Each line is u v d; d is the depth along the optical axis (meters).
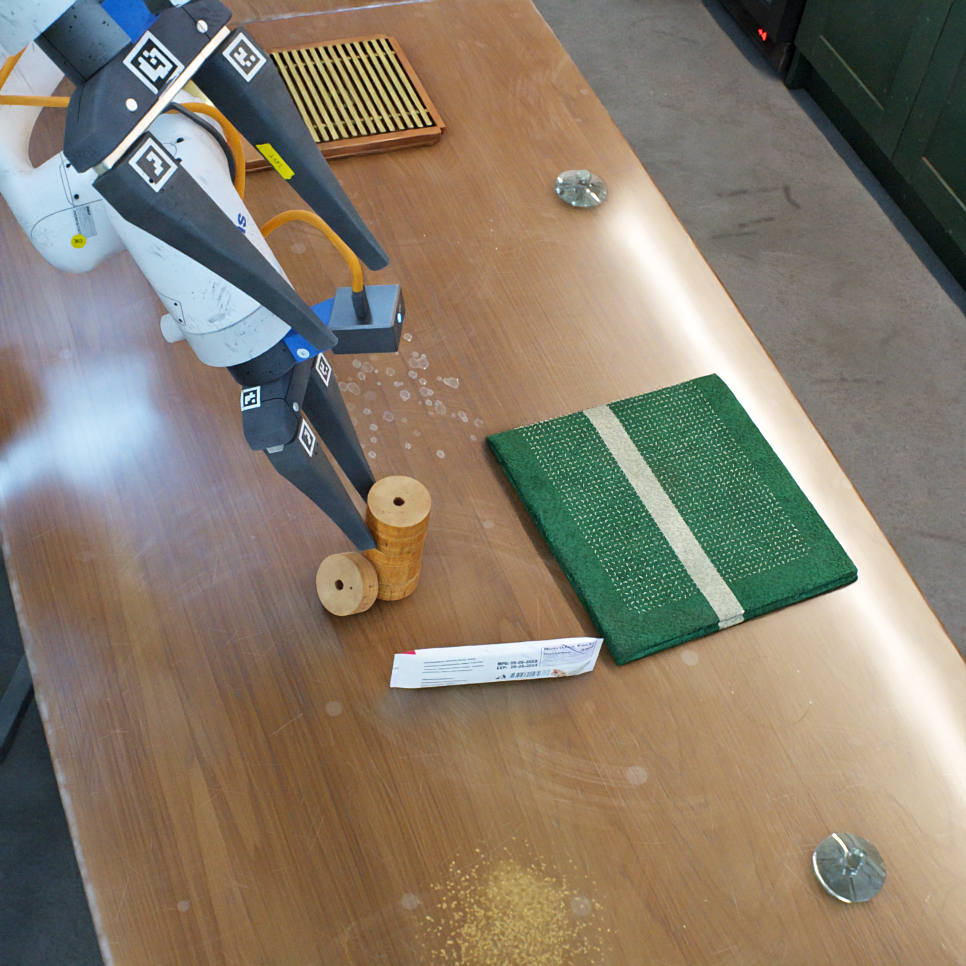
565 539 1.176
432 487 1.208
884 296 2.856
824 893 1.022
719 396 1.292
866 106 2.963
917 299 2.863
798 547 1.200
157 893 0.967
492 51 1.592
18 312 1.276
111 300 1.297
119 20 0.645
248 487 1.186
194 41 0.685
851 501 1.251
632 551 1.179
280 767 1.036
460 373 1.290
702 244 2.885
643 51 3.274
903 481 2.561
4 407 1.208
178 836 0.994
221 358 0.949
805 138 3.144
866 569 1.207
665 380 1.313
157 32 0.671
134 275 1.319
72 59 0.654
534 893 0.999
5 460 1.174
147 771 1.022
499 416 1.264
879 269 2.905
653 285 1.388
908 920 1.015
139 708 1.052
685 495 1.221
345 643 1.106
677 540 1.191
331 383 1.052
